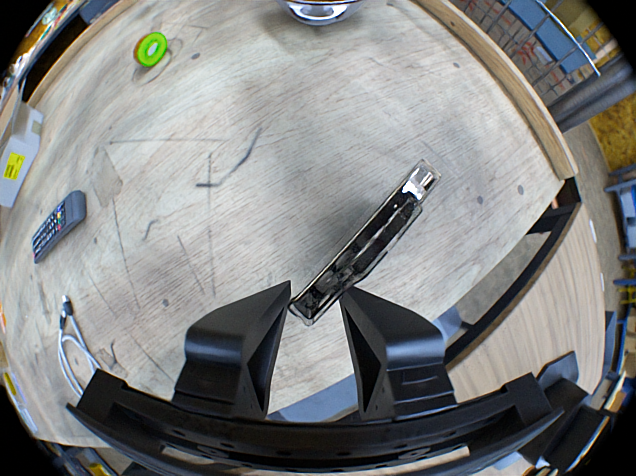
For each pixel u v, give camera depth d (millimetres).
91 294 226
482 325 223
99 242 232
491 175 247
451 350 226
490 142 251
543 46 180
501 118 255
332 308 232
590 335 195
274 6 266
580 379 187
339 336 229
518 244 1112
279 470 56
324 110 249
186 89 251
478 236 240
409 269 236
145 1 279
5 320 199
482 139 251
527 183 247
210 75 252
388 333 71
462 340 227
